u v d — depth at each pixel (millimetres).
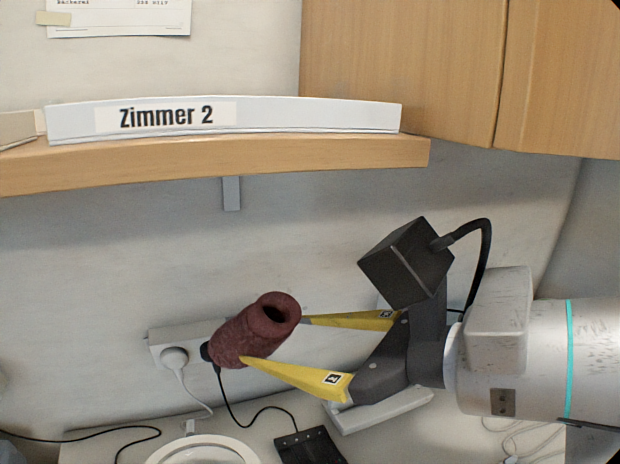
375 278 213
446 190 558
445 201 568
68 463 407
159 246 405
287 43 358
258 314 328
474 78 164
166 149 145
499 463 433
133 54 301
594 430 169
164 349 428
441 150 516
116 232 376
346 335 619
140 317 436
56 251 353
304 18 339
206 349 436
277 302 359
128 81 311
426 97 202
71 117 136
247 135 164
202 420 537
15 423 419
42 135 207
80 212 348
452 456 466
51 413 440
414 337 240
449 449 480
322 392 244
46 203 327
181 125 159
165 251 411
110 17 272
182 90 339
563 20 128
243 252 456
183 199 393
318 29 315
